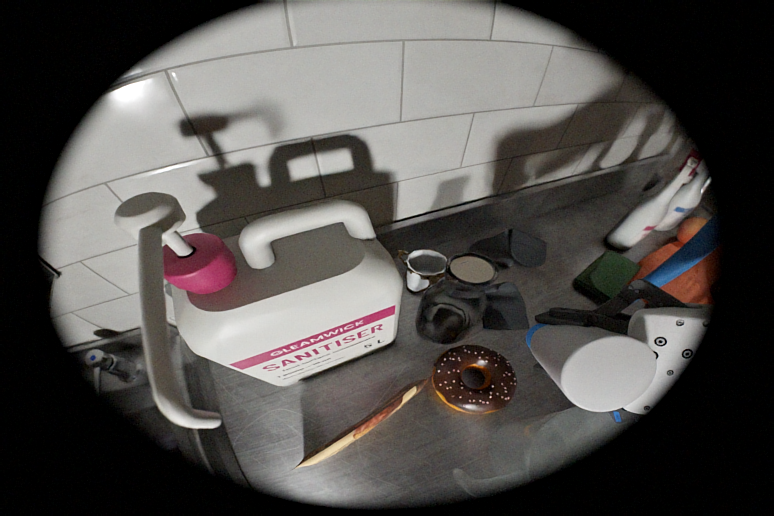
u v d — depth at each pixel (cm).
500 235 55.9
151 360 9.3
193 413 9.0
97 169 22.2
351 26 21.0
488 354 35.0
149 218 14.1
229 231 34.8
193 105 21.7
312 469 28.2
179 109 21.5
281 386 35.7
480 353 35.0
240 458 28.7
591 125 44.9
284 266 22.4
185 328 19.4
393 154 34.8
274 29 19.1
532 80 32.6
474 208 48.4
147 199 14.8
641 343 14.9
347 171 34.3
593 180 57.7
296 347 24.9
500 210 52.4
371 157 33.9
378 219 44.3
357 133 30.5
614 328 18.8
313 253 23.4
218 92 21.7
